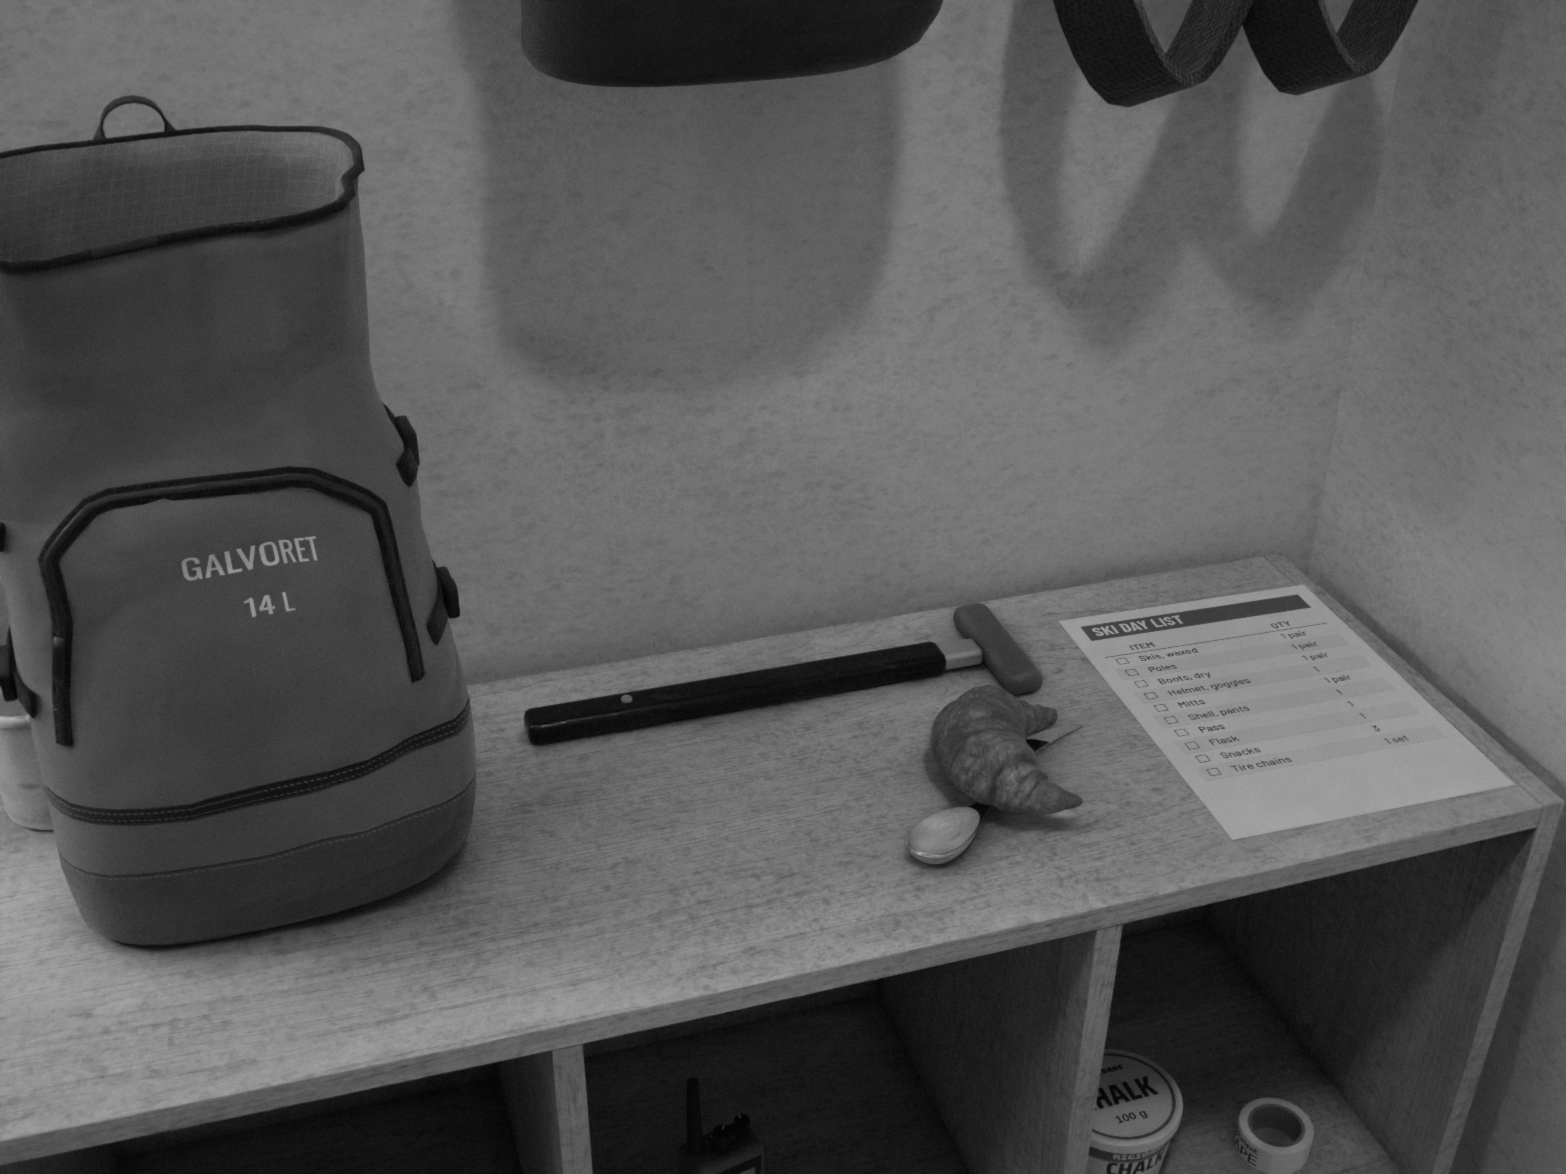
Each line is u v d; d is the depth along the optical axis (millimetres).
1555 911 1227
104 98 996
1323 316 1346
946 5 1127
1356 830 1108
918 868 1074
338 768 960
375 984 981
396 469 933
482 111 1069
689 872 1070
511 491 1204
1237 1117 1404
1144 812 1124
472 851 1086
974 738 1102
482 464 1187
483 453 1183
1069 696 1242
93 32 977
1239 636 1313
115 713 905
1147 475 1369
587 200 1118
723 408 1223
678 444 1227
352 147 891
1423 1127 1316
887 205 1185
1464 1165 1375
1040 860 1082
